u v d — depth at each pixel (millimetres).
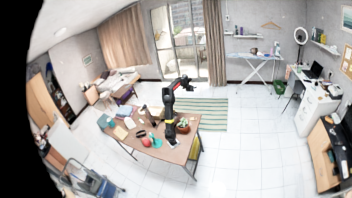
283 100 2257
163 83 3257
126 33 2497
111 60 3129
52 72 1061
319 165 802
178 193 979
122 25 2436
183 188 1048
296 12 1796
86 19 1323
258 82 2829
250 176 1134
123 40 2572
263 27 2166
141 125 1045
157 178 1134
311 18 1595
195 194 981
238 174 1187
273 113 2004
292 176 962
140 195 848
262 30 2204
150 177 1129
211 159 1418
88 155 1097
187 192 1001
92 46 2721
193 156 1404
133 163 1272
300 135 1408
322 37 1302
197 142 1592
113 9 1869
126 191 814
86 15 1128
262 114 2027
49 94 846
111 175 968
